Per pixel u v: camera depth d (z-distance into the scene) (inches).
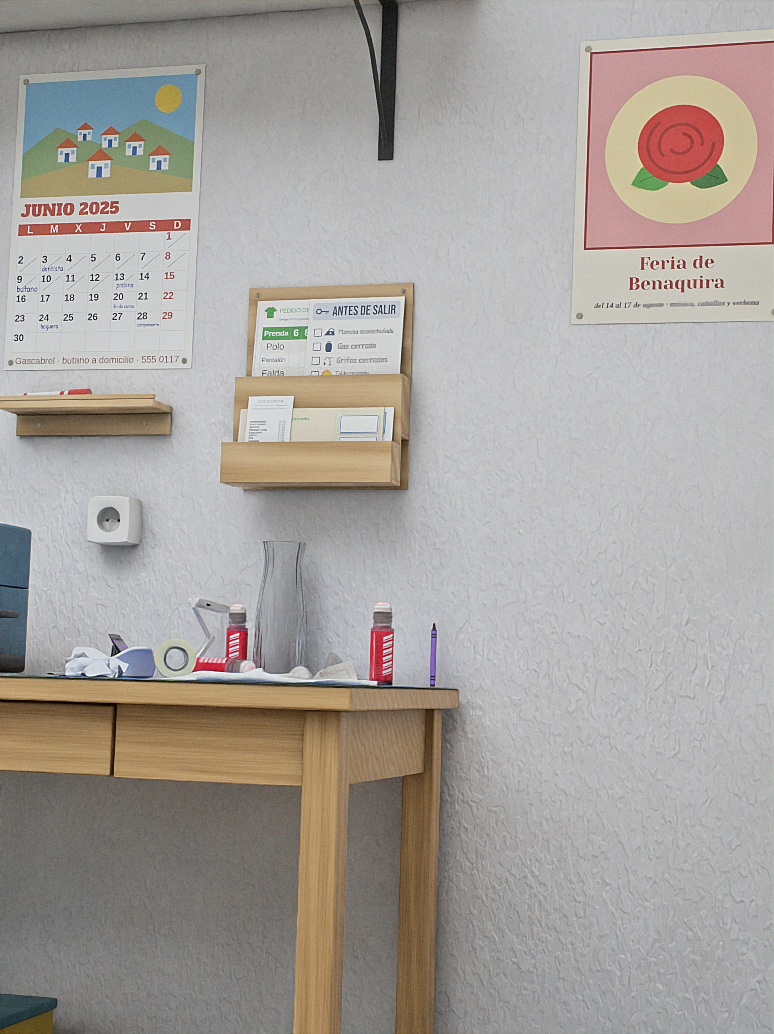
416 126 104.31
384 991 99.86
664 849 96.35
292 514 104.12
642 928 96.28
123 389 107.90
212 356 106.49
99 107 110.13
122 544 106.06
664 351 98.97
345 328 103.55
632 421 99.09
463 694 100.25
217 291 106.81
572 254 100.96
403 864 97.08
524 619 99.70
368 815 101.10
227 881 103.04
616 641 98.15
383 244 104.17
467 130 103.42
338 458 99.59
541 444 100.40
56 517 108.31
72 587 107.57
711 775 96.04
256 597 104.24
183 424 106.59
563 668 98.82
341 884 80.96
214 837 103.52
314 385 102.33
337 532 103.24
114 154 109.53
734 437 97.45
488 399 101.51
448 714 100.38
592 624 98.61
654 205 99.87
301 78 106.63
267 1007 101.65
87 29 110.94
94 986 104.68
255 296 105.84
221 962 102.67
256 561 104.46
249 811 103.09
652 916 96.19
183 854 103.95
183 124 108.43
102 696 82.94
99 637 106.76
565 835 97.90
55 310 109.63
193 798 104.11
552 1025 97.11
